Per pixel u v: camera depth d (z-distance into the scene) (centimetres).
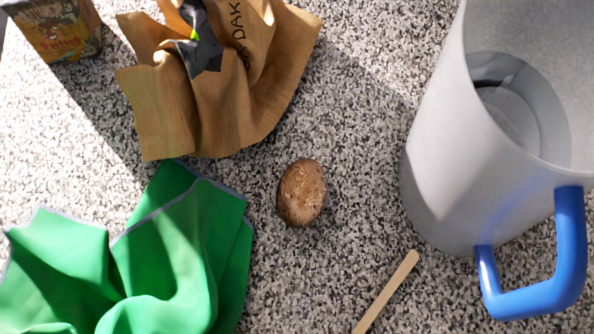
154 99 42.2
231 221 44.1
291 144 47.2
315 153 47.0
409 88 48.5
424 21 50.2
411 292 43.8
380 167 46.6
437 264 44.3
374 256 44.6
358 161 46.7
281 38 49.1
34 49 47.0
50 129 47.8
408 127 47.5
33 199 46.1
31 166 46.9
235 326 41.9
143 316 40.4
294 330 43.1
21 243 42.1
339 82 48.7
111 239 45.1
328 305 43.6
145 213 44.6
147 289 42.9
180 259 43.3
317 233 45.1
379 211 45.5
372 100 48.2
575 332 42.8
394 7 50.7
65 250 43.2
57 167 46.8
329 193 46.0
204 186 42.8
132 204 45.9
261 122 46.6
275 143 47.2
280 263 44.5
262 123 46.5
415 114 47.8
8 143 47.5
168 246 44.1
